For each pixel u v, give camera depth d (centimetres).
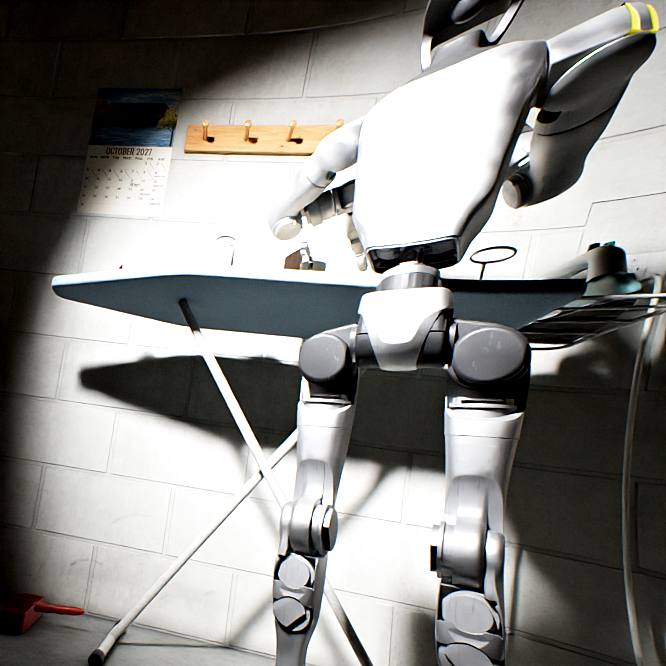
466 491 89.6
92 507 167.7
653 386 146.8
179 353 170.0
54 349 178.0
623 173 155.4
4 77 196.8
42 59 194.9
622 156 156.1
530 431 148.9
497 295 111.2
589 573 142.7
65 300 179.8
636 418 146.2
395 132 98.9
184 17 186.5
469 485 89.3
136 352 172.4
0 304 184.1
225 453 162.5
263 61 178.8
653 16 92.6
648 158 155.2
